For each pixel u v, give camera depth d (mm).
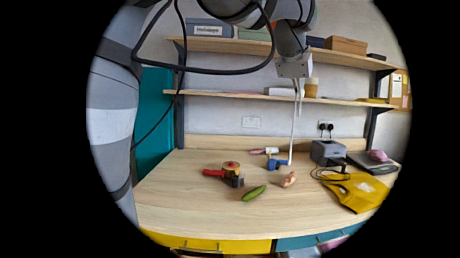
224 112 1137
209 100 1117
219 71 139
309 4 312
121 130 131
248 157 1035
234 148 1144
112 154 124
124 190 167
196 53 1066
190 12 1024
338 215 515
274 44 176
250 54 1076
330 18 1111
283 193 665
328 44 932
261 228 466
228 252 493
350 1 1104
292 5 286
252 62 1107
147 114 997
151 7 176
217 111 1132
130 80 139
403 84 1235
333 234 526
